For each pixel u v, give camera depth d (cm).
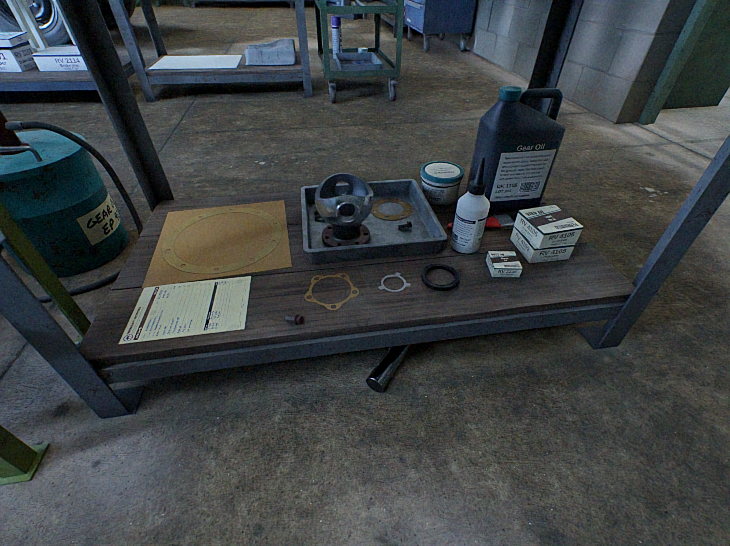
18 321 52.5
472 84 260.5
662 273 69.3
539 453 65.7
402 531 56.6
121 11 194.1
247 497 60.1
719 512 59.3
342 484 61.5
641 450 66.4
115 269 103.6
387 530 56.7
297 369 78.6
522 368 79.2
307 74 225.9
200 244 85.9
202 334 65.5
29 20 234.5
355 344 69.1
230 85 254.1
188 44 368.6
